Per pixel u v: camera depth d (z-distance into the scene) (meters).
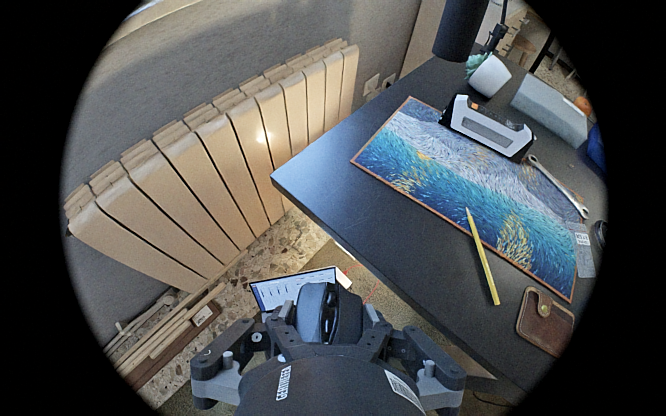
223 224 0.752
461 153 0.430
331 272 0.875
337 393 0.061
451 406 0.101
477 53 0.654
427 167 0.407
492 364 0.261
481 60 0.493
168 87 0.485
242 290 1.004
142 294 0.810
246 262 1.067
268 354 0.148
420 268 0.320
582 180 0.429
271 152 0.718
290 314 0.185
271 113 0.617
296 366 0.076
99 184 0.421
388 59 1.164
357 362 0.078
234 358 0.125
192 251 0.708
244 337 0.138
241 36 0.541
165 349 0.829
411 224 0.352
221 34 0.501
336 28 0.762
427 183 0.389
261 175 0.750
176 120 0.518
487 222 0.359
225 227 0.771
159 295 0.894
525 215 0.370
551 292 0.309
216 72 0.553
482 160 0.425
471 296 0.303
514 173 0.416
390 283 0.316
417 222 0.355
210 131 0.510
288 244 1.096
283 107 0.637
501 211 0.371
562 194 0.400
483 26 0.911
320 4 0.649
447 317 0.289
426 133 0.449
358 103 1.218
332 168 0.396
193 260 0.739
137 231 0.501
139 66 0.410
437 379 0.111
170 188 0.510
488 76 0.482
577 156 0.465
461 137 0.452
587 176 0.437
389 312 0.988
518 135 0.407
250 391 0.075
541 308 0.288
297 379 0.069
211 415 0.749
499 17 0.842
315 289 0.208
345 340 0.177
